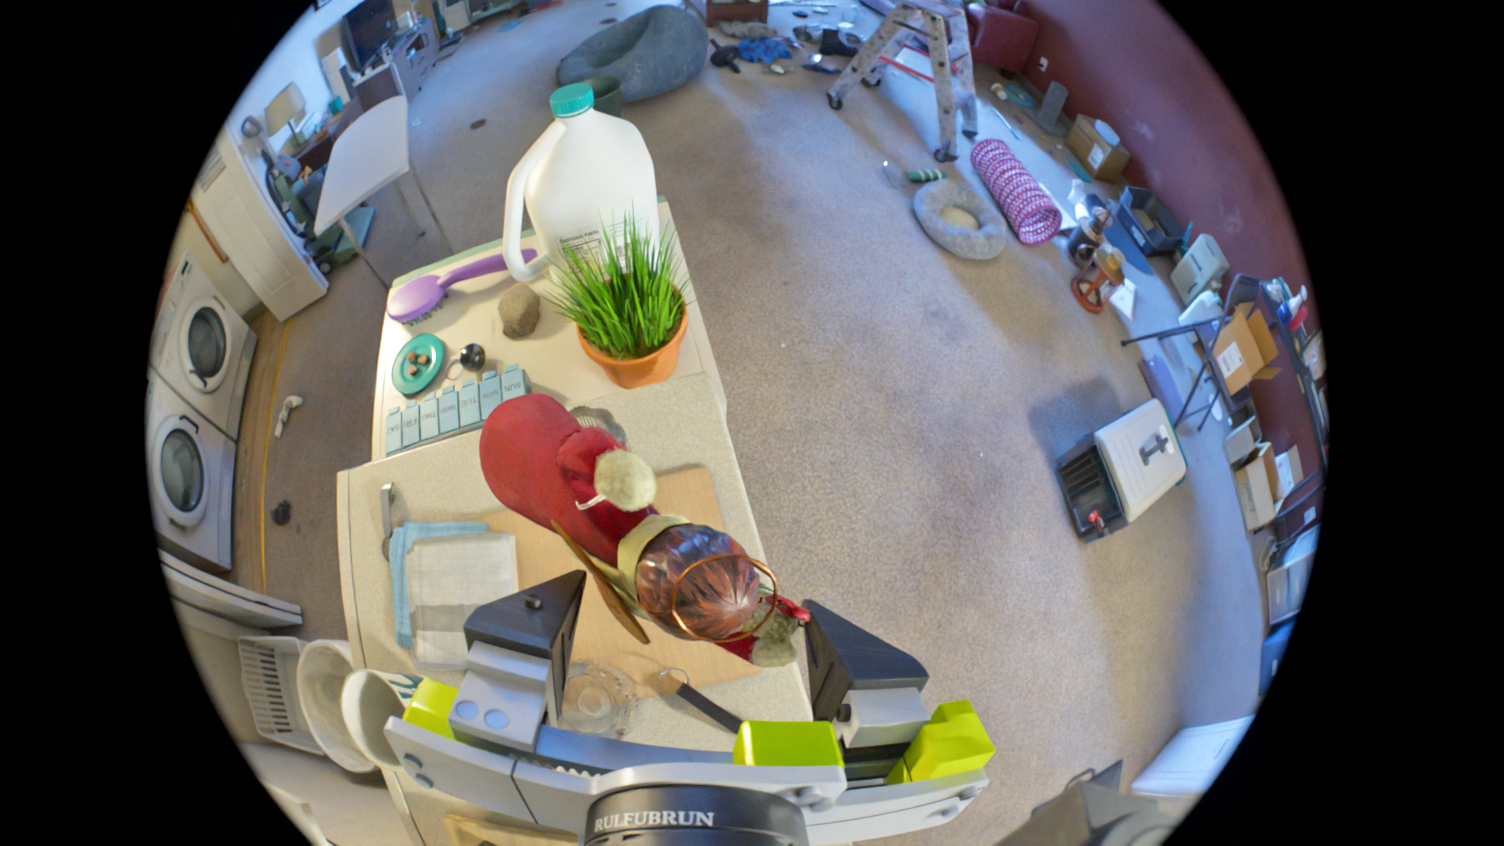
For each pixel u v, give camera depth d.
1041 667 1.148
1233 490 1.381
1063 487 1.348
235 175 0.775
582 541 0.180
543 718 0.107
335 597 1.135
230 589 0.712
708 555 0.135
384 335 0.576
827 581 1.266
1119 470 1.100
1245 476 1.318
